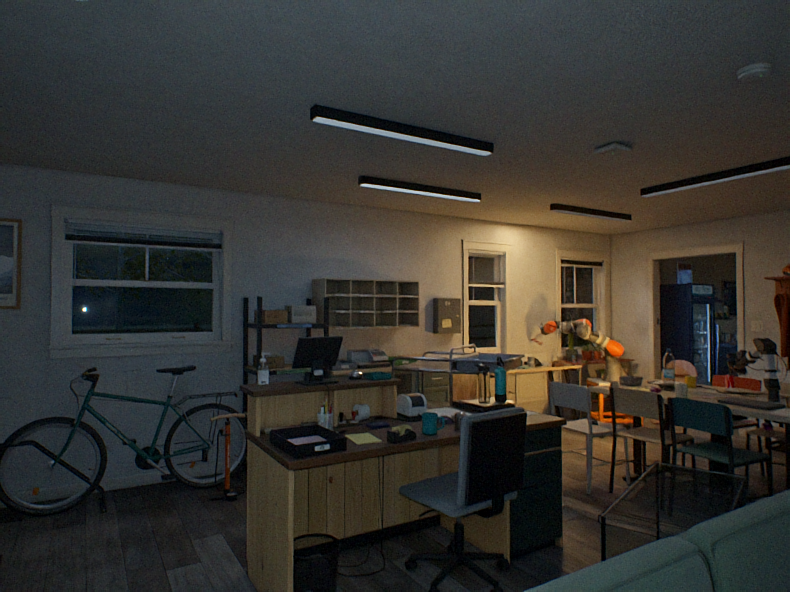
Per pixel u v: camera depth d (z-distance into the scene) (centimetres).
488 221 606.1
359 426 284.8
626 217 565.8
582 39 201.7
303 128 300.3
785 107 269.2
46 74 231.6
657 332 666.5
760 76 225.2
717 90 248.4
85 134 310.5
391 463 318.0
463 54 213.5
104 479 398.6
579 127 298.6
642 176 407.6
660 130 303.6
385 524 314.9
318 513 292.9
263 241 467.6
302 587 251.1
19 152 345.8
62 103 264.0
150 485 411.3
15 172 374.8
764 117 283.2
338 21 189.2
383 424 283.1
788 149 339.3
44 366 381.0
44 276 382.3
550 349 654.1
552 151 343.6
